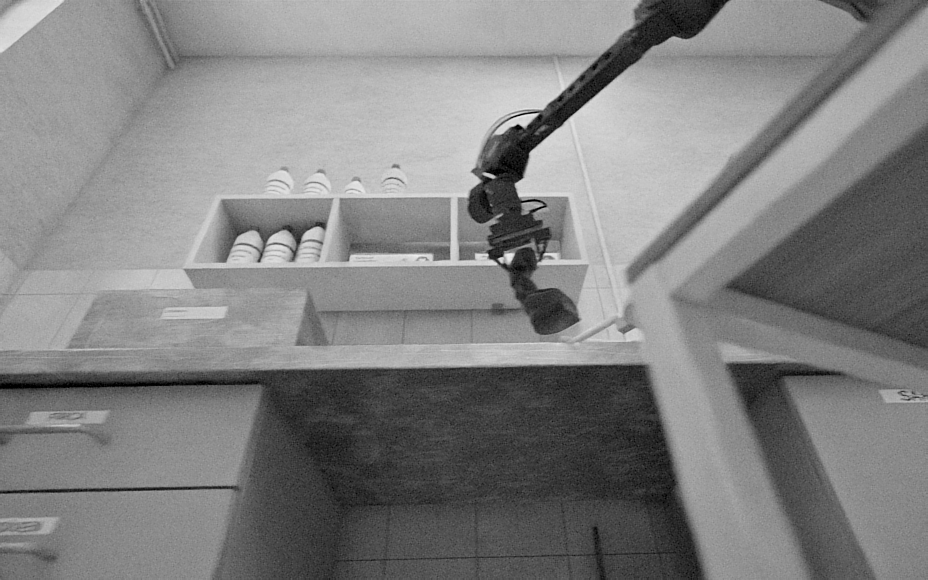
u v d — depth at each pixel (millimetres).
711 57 2603
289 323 978
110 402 697
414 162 2017
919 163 274
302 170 1977
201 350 717
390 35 2500
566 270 1413
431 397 771
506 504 1183
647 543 1133
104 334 957
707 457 254
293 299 1016
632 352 723
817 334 360
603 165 2019
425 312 1535
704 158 2056
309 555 917
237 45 2519
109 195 1871
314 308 1074
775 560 223
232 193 1886
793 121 254
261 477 704
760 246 279
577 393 772
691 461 262
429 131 2155
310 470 928
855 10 474
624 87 2403
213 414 687
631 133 2162
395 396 766
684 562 1068
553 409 812
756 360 717
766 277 345
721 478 243
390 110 2255
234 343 948
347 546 1122
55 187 1774
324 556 1014
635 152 2076
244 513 649
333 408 791
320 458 945
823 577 653
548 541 1134
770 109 2295
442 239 1708
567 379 738
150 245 1711
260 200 1560
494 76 2455
